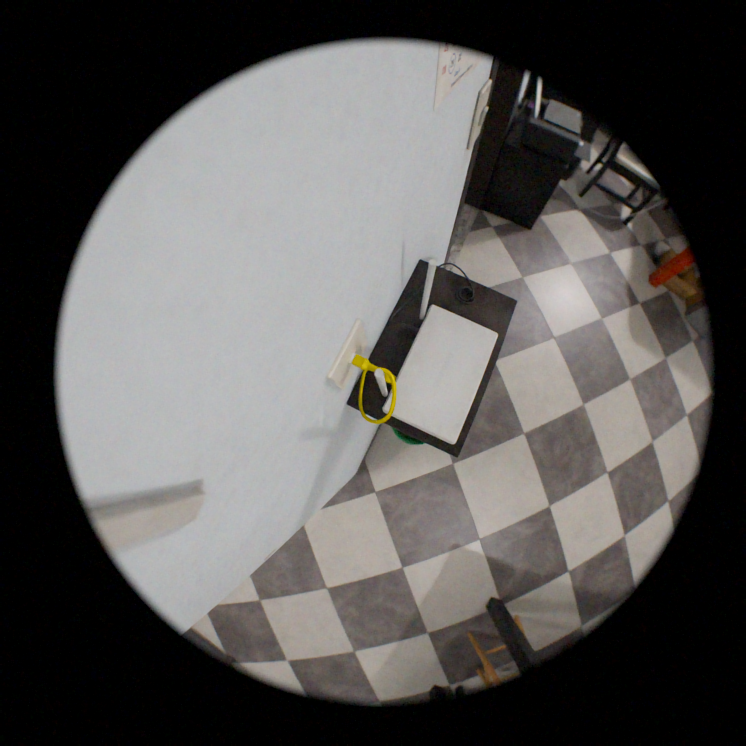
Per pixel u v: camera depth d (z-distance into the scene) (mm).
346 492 1328
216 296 103
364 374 419
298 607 1188
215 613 1176
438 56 158
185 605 158
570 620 1076
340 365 297
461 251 1614
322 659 1104
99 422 69
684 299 1476
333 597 1199
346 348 291
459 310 453
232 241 98
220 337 116
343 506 1313
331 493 735
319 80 87
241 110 68
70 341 52
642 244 1597
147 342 80
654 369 1376
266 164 92
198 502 129
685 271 1469
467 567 1207
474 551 1225
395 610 1170
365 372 420
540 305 1508
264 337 151
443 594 1179
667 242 1599
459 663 1066
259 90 68
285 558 1257
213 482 154
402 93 150
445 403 388
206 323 104
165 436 103
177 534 131
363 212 195
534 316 1494
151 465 99
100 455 71
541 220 1657
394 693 1032
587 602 1093
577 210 1676
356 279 246
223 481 166
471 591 1173
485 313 450
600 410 1347
